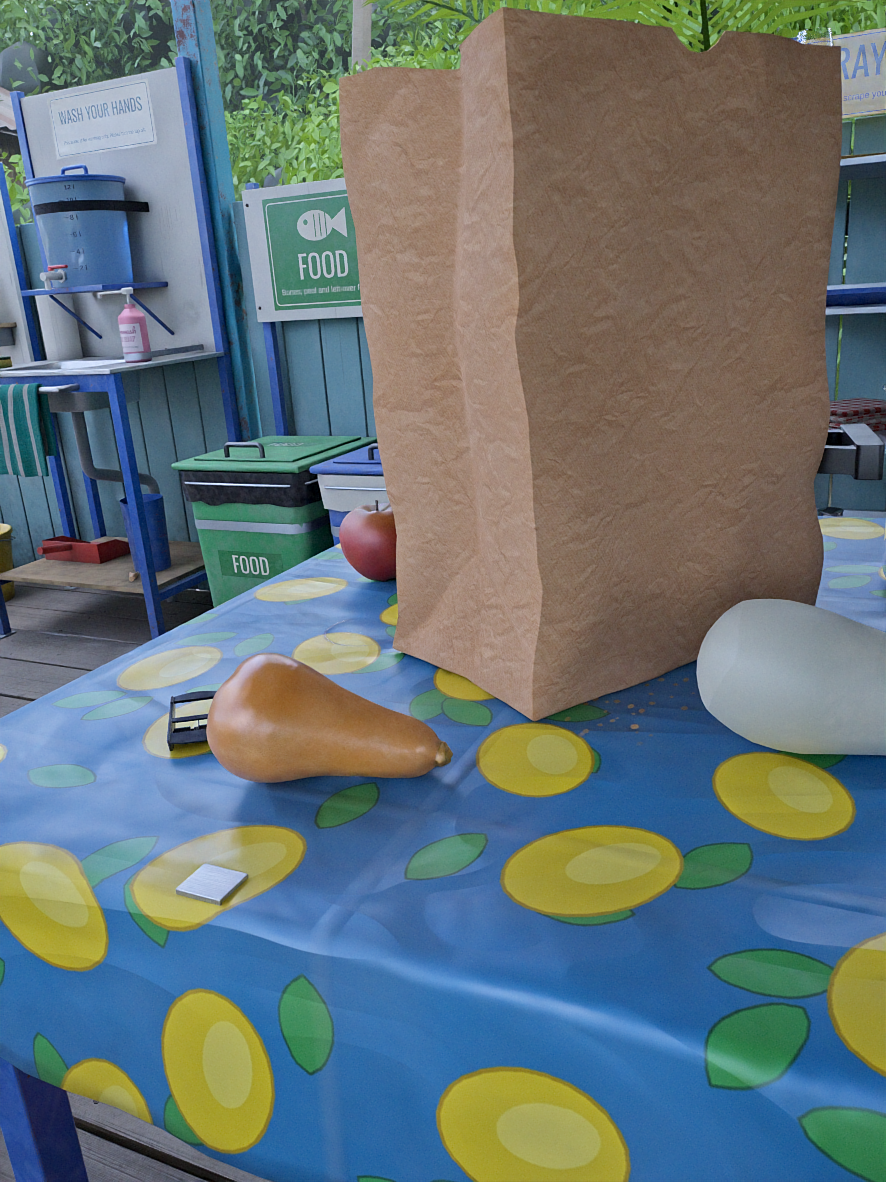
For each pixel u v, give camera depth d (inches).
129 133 109.97
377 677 24.30
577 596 20.60
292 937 14.99
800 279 22.85
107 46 798.58
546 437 19.22
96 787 19.82
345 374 111.15
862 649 17.71
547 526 19.72
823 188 22.45
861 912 14.40
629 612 22.08
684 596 22.84
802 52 21.24
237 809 18.56
